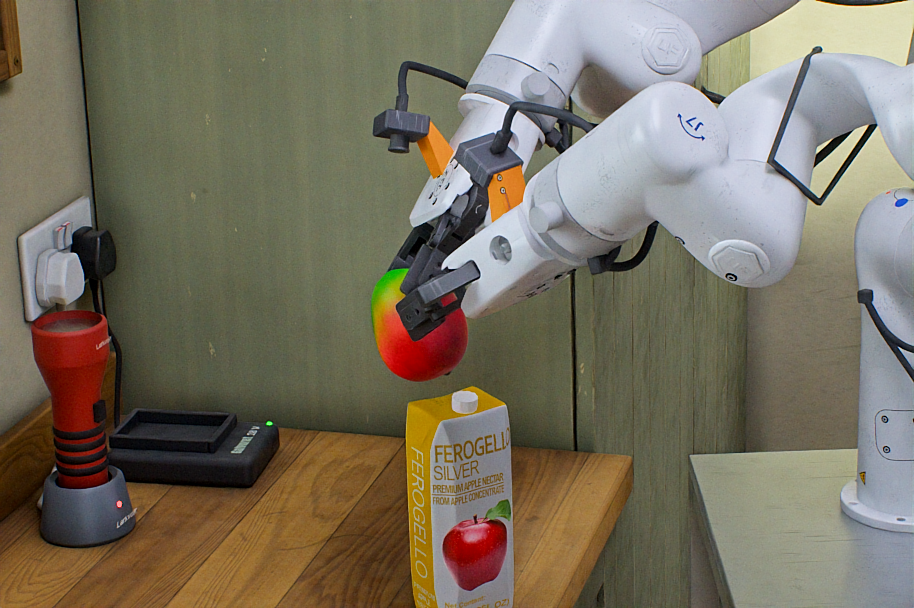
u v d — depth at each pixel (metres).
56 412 1.975
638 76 1.721
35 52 2.097
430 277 1.649
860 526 2.072
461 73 2.083
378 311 1.674
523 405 2.178
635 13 1.724
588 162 1.456
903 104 1.346
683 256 2.597
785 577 1.975
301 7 2.107
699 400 2.776
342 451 2.185
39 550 1.988
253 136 2.164
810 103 1.475
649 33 1.719
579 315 2.132
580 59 1.723
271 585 1.905
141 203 2.223
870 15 2.984
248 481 2.100
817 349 3.159
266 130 2.158
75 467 1.985
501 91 1.697
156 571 1.939
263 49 2.131
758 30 3.033
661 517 2.560
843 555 2.014
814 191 3.085
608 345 2.204
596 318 2.140
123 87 2.186
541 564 1.928
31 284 2.098
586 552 1.966
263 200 2.184
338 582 1.907
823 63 1.443
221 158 2.182
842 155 3.057
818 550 2.026
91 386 1.964
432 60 2.087
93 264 2.170
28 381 2.125
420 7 2.074
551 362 2.154
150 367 2.281
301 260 2.194
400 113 1.681
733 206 1.424
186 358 2.266
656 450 2.502
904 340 2.014
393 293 1.666
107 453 2.127
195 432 2.166
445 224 1.658
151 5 2.149
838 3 1.865
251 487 2.108
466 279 1.546
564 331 2.140
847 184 3.068
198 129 2.178
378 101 2.116
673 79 1.723
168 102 2.178
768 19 1.827
